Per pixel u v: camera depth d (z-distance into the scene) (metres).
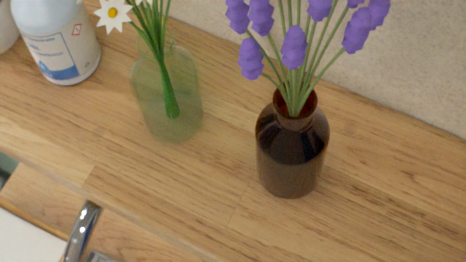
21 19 0.550
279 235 0.555
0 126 0.621
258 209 0.567
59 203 1.077
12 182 1.100
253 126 0.608
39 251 0.993
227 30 0.649
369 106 0.612
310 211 0.564
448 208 0.558
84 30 0.591
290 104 0.476
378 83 0.594
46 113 0.626
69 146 0.606
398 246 0.544
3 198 1.086
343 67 0.601
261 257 0.546
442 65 0.523
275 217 0.563
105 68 0.648
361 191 0.571
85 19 0.589
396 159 0.584
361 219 0.558
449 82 0.537
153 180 0.585
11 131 0.618
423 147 0.589
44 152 0.605
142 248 1.033
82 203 1.076
